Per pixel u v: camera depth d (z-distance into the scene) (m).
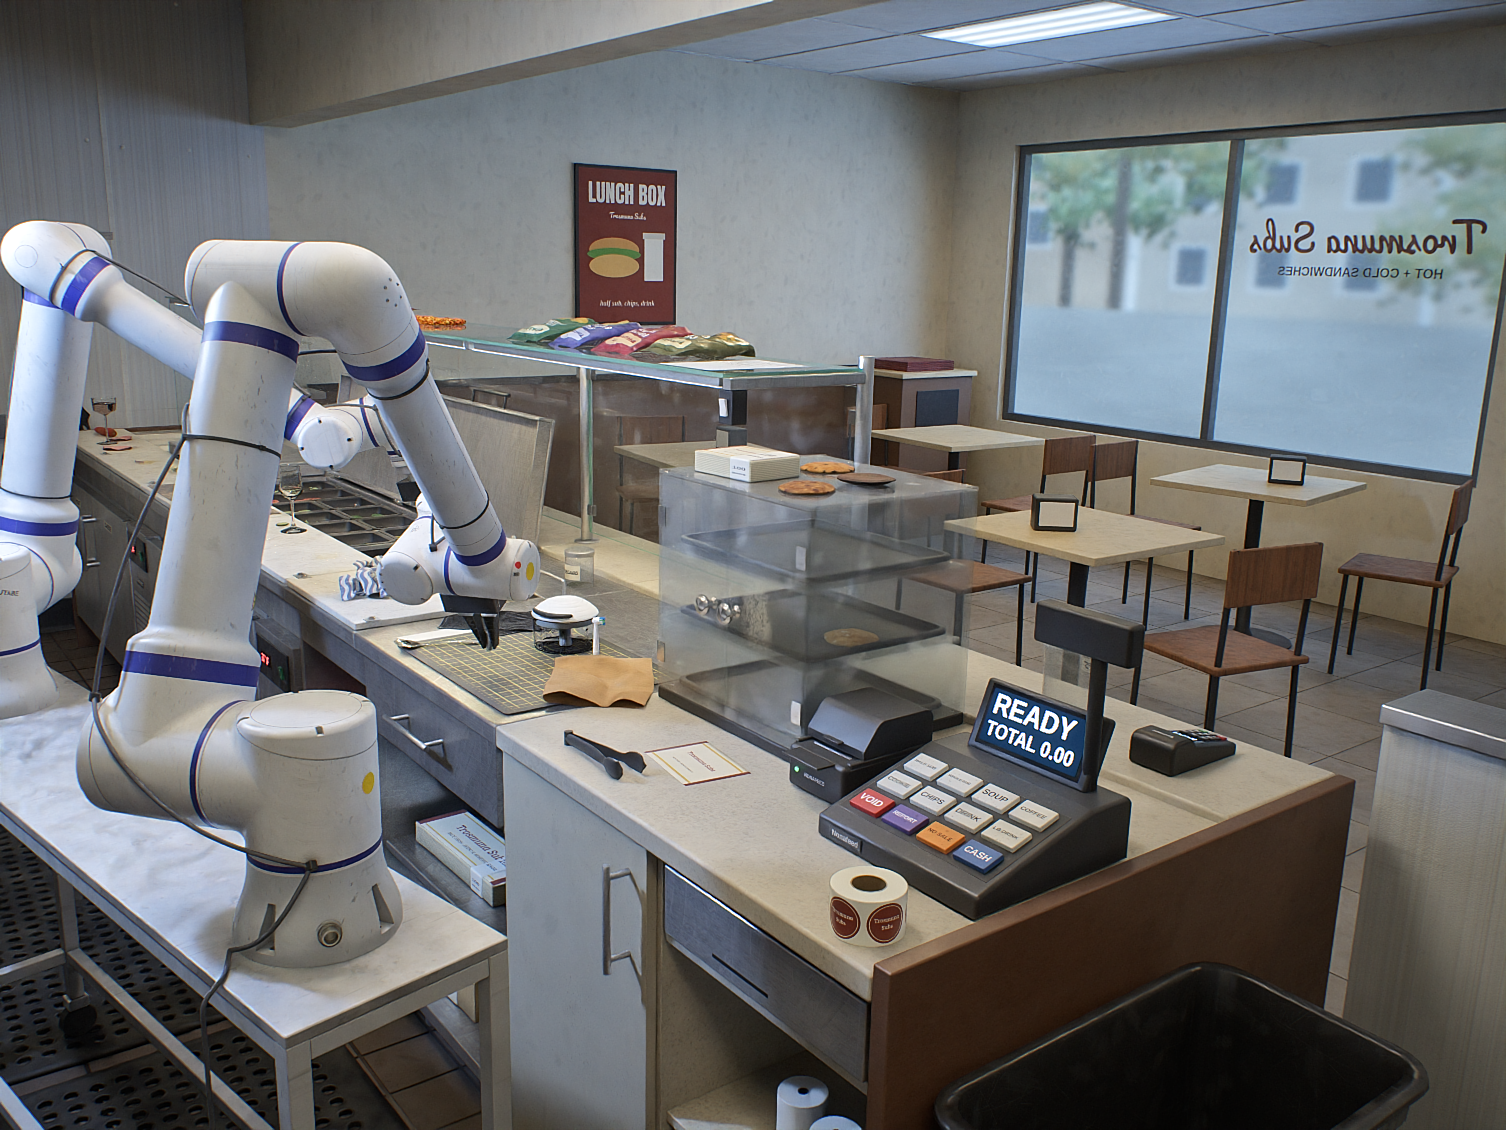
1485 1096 1.874
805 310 7.822
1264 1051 1.637
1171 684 5.279
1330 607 6.575
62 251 2.196
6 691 2.265
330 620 2.708
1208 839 1.705
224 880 1.702
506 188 6.509
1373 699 5.152
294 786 1.468
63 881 2.645
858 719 1.829
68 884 2.654
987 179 8.130
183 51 5.506
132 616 4.447
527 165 6.553
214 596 1.576
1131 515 6.417
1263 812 1.795
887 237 8.102
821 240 7.790
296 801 1.473
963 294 8.411
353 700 1.564
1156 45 6.378
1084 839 1.599
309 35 4.997
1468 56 5.789
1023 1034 1.530
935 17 5.802
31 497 2.393
